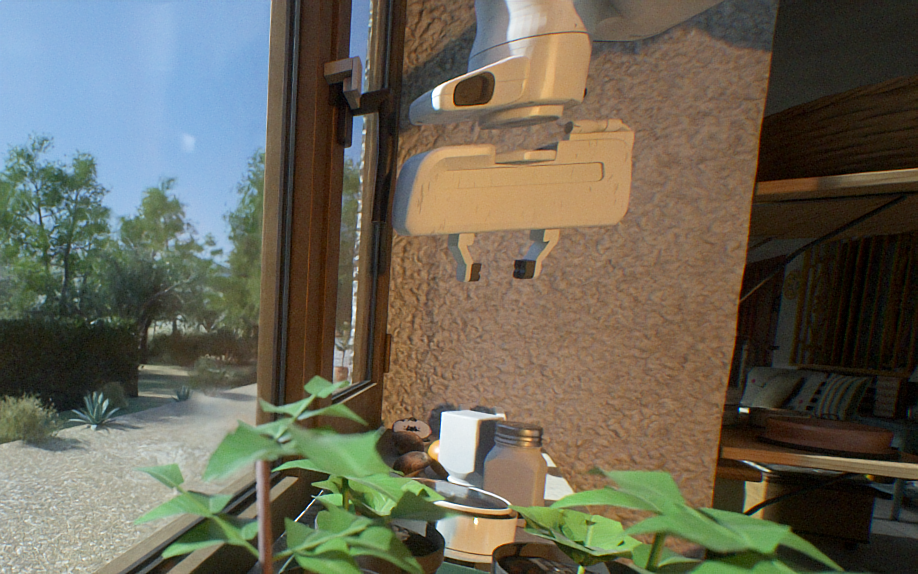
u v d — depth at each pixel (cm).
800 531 259.2
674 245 69.3
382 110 45.3
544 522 24.3
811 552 12.1
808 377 415.2
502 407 81.4
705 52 66.3
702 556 70.3
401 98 85.7
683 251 68.9
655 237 70.3
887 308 362.2
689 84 67.3
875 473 62.1
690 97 67.3
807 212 73.4
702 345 68.6
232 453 8.2
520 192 41.9
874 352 383.2
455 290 83.6
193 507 11.9
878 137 63.4
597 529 23.9
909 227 80.8
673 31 67.7
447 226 42.8
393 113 45.1
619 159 40.9
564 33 35.9
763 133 73.9
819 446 66.6
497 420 50.6
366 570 22.7
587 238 74.2
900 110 61.9
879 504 327.2
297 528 11.4
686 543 71.0
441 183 42.0
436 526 35.0
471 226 42.8
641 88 69.7
